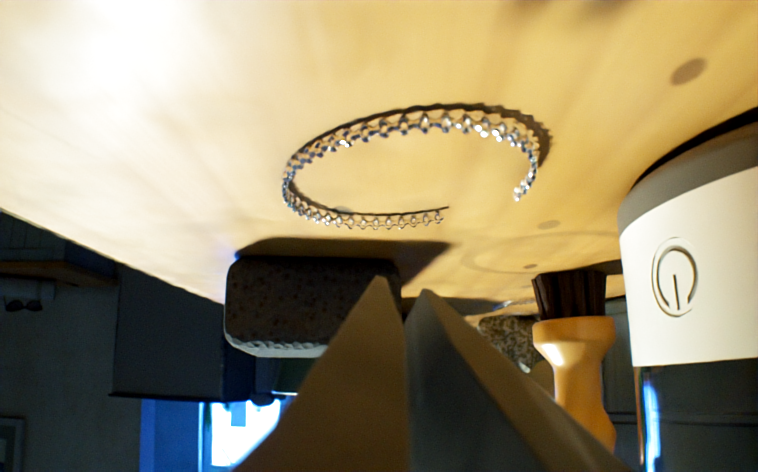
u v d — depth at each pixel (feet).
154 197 0.379
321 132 0.283
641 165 0.330
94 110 0.247
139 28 0.187
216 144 0.294
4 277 5.622
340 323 0.553
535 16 0.187
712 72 0.217
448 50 0.210
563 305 0.683
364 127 0.270
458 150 0.309
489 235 0.503
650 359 0.313
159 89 0.232
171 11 0.179
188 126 0.270
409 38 0.202
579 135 0.288
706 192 0.267
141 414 6.079
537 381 1.210
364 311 0.186
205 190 0.368
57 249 5.375
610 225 0.474
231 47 0.204
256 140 0.291
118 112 0.251
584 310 0.673
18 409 6.131
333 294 0.561
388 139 0.294
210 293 0.839
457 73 0.227
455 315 0.211
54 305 6.518
